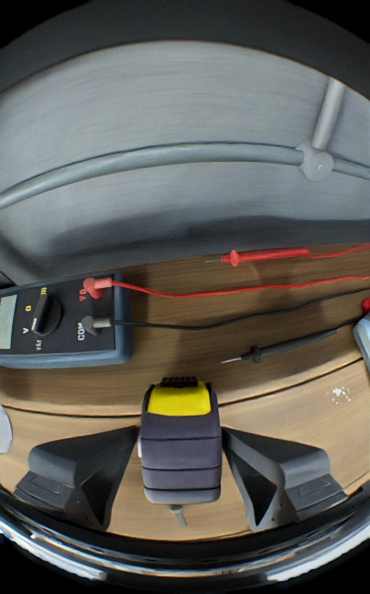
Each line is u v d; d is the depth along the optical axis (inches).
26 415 6.20
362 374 6.97
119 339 6.50
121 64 3.59
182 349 7.75
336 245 10.10
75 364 6.66
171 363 7.52
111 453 2.90
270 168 8.35
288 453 2.28
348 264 9.54
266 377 7.23
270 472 2.11
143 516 4.58
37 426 6.05
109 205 9.08
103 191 8.31
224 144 6.71
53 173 6.26
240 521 4.41
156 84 4.59
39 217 8.51
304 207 10.81
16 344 6.18
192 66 4.07
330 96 4.17
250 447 2.87
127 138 6.35
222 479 5.50
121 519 4.39
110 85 4.26
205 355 7.65
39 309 6.26
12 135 4.42
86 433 6.19
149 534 4.04
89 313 6.81
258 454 2.57
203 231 11.85
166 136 6.58
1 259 10.12
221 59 3.81
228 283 8.98
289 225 12.19
